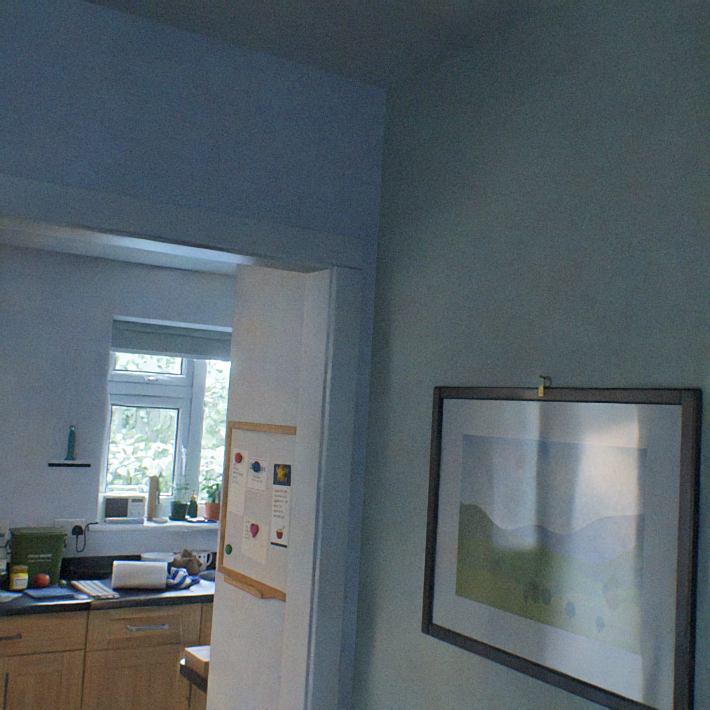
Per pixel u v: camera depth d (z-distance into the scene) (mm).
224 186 1677
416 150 1764
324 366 1779
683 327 1190
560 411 1356
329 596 1751
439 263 1666
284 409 2361
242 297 2654
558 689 1321
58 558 3953
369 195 1849
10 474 4110
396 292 1780
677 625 1135
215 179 1668
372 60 1737
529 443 1407
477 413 1521
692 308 1180
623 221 1295
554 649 1324
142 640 3800
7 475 4103
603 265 1320
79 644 3661
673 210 1221
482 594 1470
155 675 3829
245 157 1702
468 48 1649
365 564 1788
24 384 4155
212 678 2596
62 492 4230
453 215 1643
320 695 1733
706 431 1145
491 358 1516
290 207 1750
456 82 1671
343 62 1755
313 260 1758
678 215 1213
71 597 3713
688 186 1203
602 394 1275
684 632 1126
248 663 2408
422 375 1680
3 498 4090
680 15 1240
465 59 1654
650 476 1204
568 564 1315
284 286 2425
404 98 1818
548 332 1405
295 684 1764
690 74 1217
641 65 1292
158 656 3835
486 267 1549
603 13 1365
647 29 1288
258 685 2348
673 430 1178
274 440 2372
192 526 4529
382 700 1697
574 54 1411
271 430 2377
